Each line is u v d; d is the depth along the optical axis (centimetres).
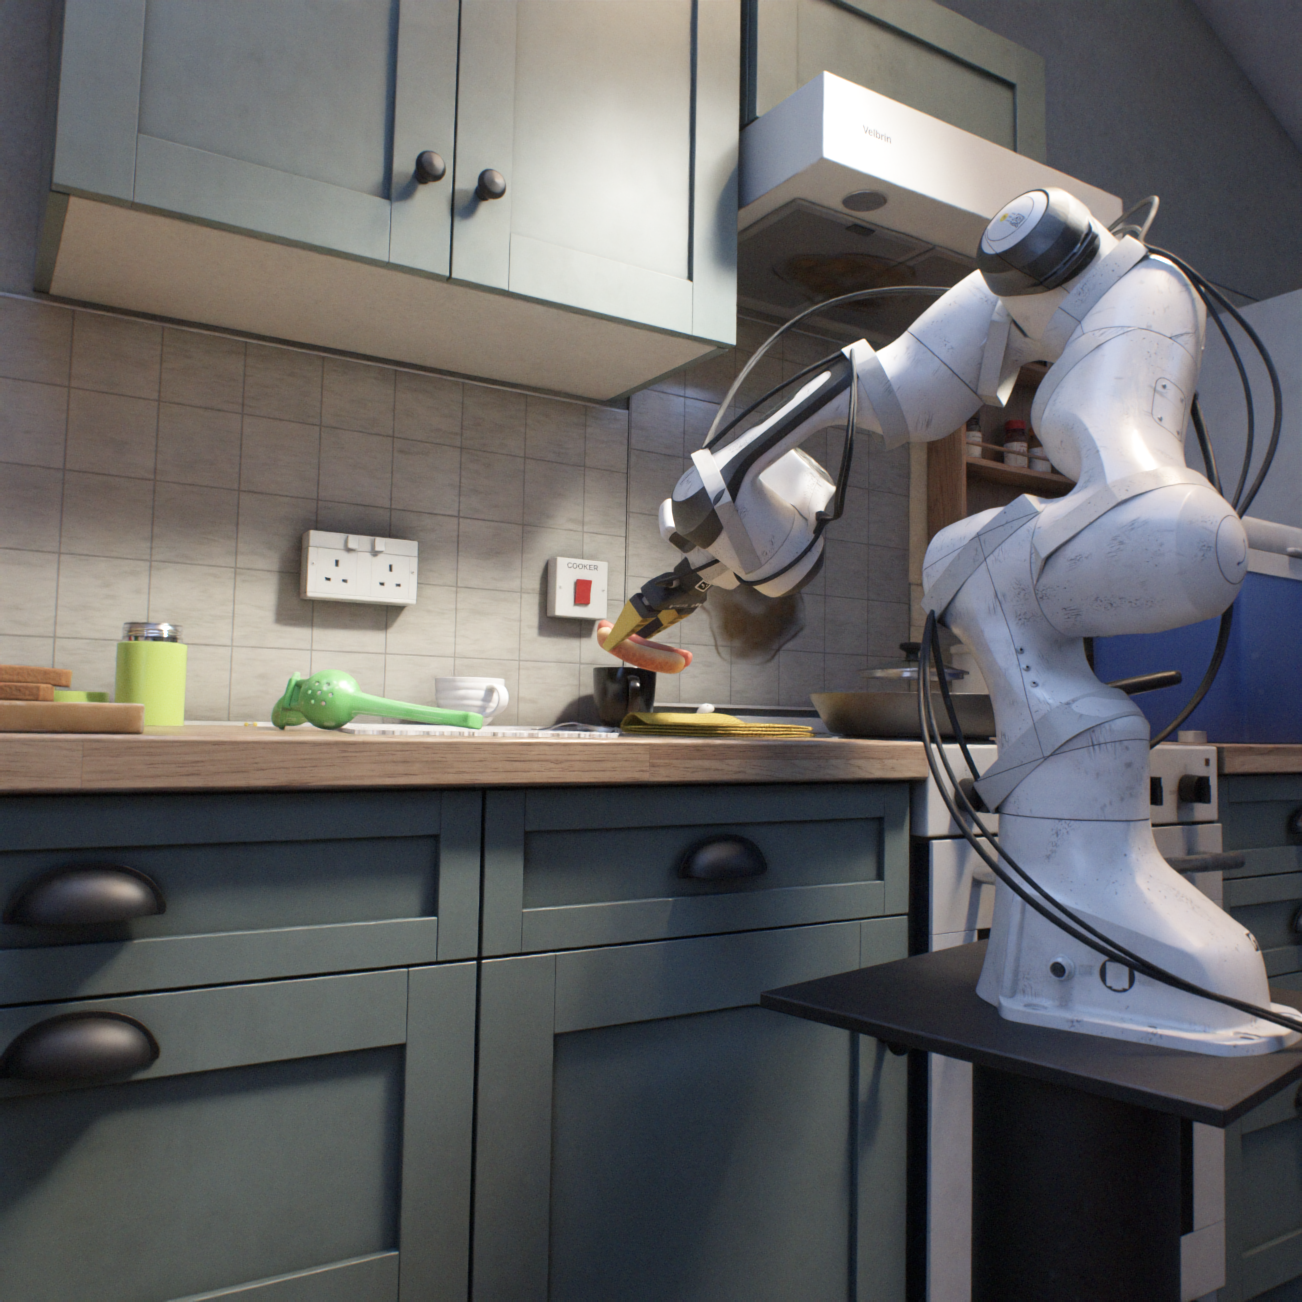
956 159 149.2
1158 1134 77.3
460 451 157.7
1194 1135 141.2
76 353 132.0
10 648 126.9
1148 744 82.5
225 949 82.3
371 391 151.2
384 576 147.2
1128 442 82.7
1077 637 88.2
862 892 115.8
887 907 117.6
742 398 185.1
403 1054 89.6
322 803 86.6
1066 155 235.7
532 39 132.3
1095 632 83.3
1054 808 80.7
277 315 137.2
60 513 130.3
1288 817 161.5
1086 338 90.3
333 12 119.4
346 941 87.1
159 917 80.7
